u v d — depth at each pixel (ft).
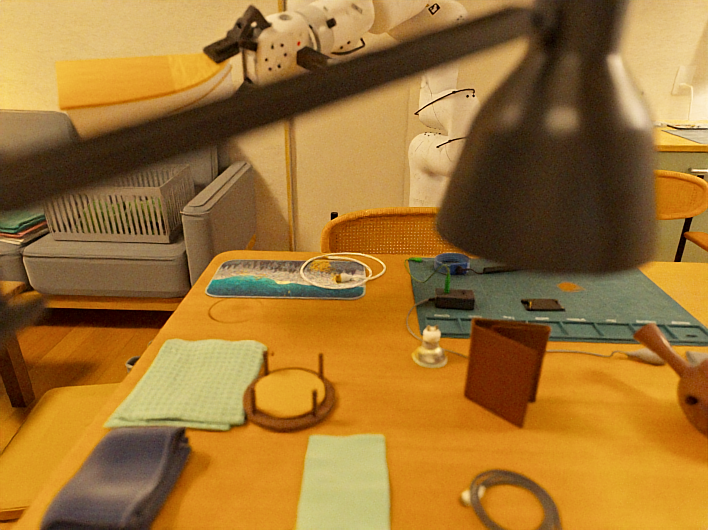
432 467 1.752
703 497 1.669
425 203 4.207
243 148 8.189
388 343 2.446
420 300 2.831
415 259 3.299
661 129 6.945
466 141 1.050
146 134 0.545
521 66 0.973
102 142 0.524
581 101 0.890
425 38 0.807
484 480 1.666
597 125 0.882
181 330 2.533
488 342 1.913
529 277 3.118
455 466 1.758
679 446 1.869
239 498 1.629
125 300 6.480
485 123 0.986
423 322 2.614
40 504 1.612
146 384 2.098
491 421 1.964
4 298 0.747
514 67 0.998
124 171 0.545
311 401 1.988
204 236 6.048
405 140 8.185
